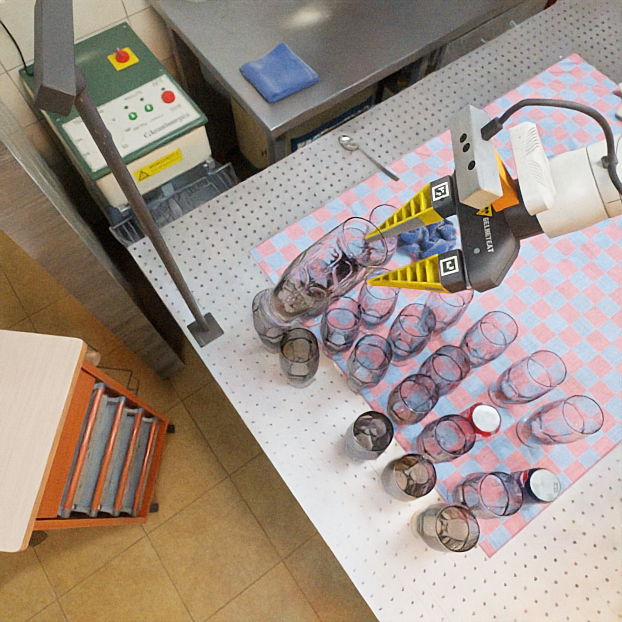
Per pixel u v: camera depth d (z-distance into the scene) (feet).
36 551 5.587
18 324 6.684
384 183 4.068
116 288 4.160
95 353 4.478
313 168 4.137
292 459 3.212
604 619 2.852
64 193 5.184
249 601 5.382
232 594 5.409
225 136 7.534
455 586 2.922
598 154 1.420
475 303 3.638
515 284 3.697
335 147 4.224
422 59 5.067
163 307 6.771
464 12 4.877
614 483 3.143
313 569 5.501
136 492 5.153
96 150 4.473
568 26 4.789
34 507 3.151
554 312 3.606
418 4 4.928
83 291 3.921
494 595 2.916
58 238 3.308
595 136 4.248
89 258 3.655
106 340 6.586
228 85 4.557
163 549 5.589
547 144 4.217
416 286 1.792
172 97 4.659
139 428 5.023
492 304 3.634
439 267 1.709
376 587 2.922
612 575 2.940
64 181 6.375
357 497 3.119
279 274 3.743
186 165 4.981
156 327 5.655
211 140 7.420
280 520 5.702
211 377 6.377
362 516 3.075
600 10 4.874
